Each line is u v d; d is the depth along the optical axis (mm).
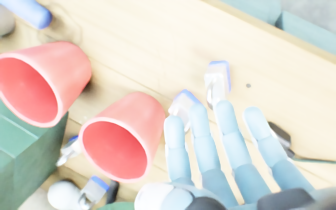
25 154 412
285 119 345
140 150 408
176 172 170
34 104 395
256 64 322
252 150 388
